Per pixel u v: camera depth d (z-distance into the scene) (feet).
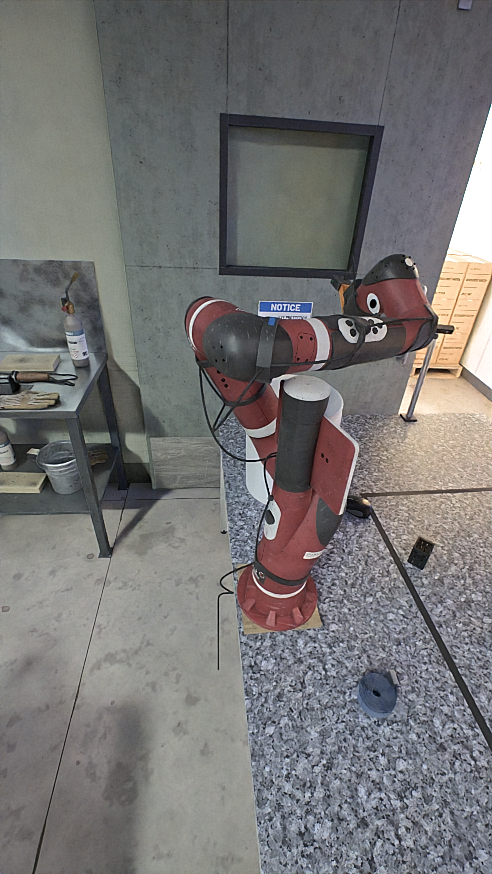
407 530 4.074
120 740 4.359
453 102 4.604
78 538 6.665
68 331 5.439
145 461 7.606
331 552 3.789
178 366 6.245
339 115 4.589
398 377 6.712
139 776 4.106
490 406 11.371
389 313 2.638
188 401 6.624
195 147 4.648
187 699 4.738
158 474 7.469
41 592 5.801
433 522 4.188
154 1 3.918
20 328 5.908
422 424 5.843
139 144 4.584
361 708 2.686
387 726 2.603
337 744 2.507
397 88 4.487
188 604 5.774
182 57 4.181
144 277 5.437
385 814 2.234
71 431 4.982
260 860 2.060
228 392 2.670
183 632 5.422
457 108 4.640
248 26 4.086
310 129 4.639
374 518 4.193
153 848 3.666
